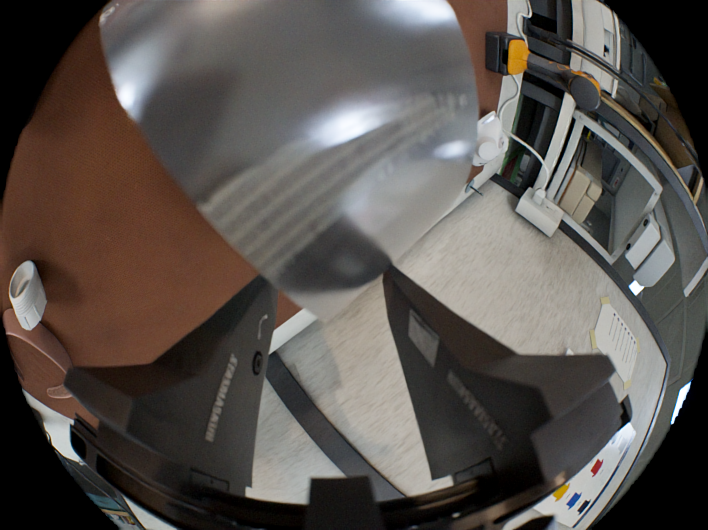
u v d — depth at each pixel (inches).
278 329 13.95
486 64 10.46
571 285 16.15
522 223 20.55
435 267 18.68
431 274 18.37
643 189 14.57
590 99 6.37
